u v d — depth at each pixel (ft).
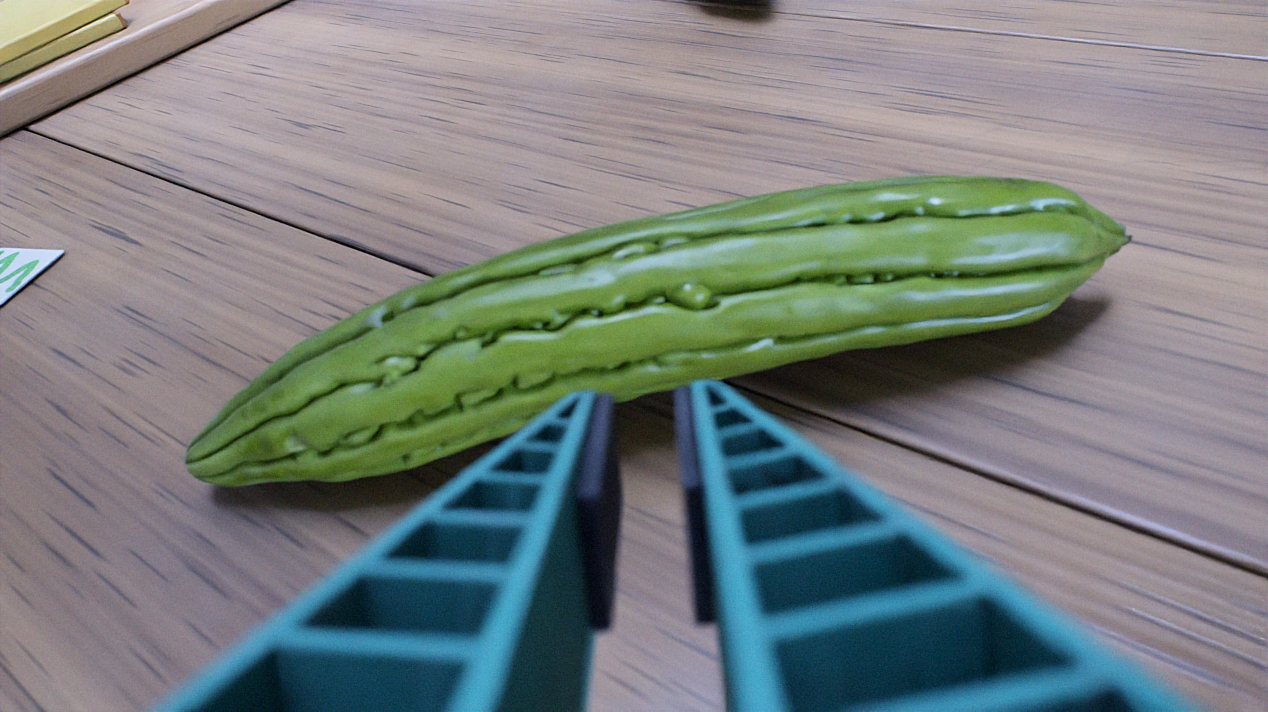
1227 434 0.538
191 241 0.933
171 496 0.651
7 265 0.951
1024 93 0.875
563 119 1.000
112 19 1.335
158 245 0.938
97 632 0.569
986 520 0.521
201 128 1.154
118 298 0.871
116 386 0.763
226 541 0.609
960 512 0.528
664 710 0.468
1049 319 0.636
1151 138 0.781
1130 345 0.604
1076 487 0.527
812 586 0.187
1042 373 0.599
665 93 1.005
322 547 0.590
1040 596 0.480
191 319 0.822
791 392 0.624
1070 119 0.826
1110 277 0.658
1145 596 0.470
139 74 1.349
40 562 0.623
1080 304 0.642
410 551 0.219
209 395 0.732
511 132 0.997
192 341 0.795
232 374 0.748
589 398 0.350
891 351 0.638
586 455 0.293
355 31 1.332
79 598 0.592
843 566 0.188
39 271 0.930
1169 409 0.559
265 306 0.817
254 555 0.595
